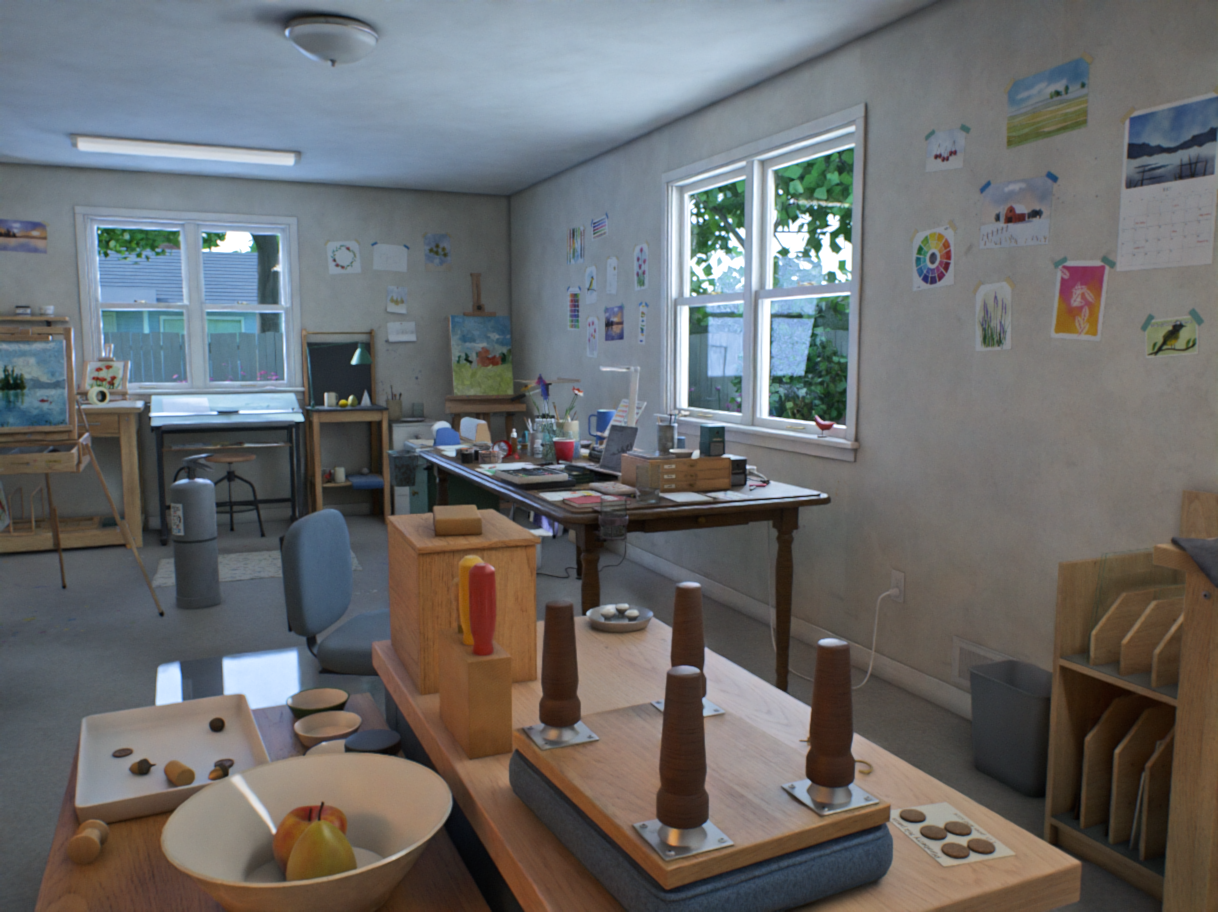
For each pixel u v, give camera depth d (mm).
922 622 3543
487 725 1083
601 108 4804
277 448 7090
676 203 5196
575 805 868
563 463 3796
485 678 1076
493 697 1082
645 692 1290
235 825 997
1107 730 2422
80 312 6483
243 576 5411
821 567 4092
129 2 3321
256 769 1044
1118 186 2725
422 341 7438
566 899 807
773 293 4378
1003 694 2811
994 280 3153
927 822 936
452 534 1318
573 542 6328
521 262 7415
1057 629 2442
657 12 3420
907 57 3470
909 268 3514
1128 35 2674
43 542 5978
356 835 1036
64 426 4390
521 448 4665
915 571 3564
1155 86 2609
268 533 6659
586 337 6312
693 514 3181
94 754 1276
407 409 7448
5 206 6247
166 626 4453
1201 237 2512
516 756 974
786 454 4288
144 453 6734
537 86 4396
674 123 5081
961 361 3303
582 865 860
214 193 6736
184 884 975
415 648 1298
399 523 1413
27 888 2303
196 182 6683
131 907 935
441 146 5720
